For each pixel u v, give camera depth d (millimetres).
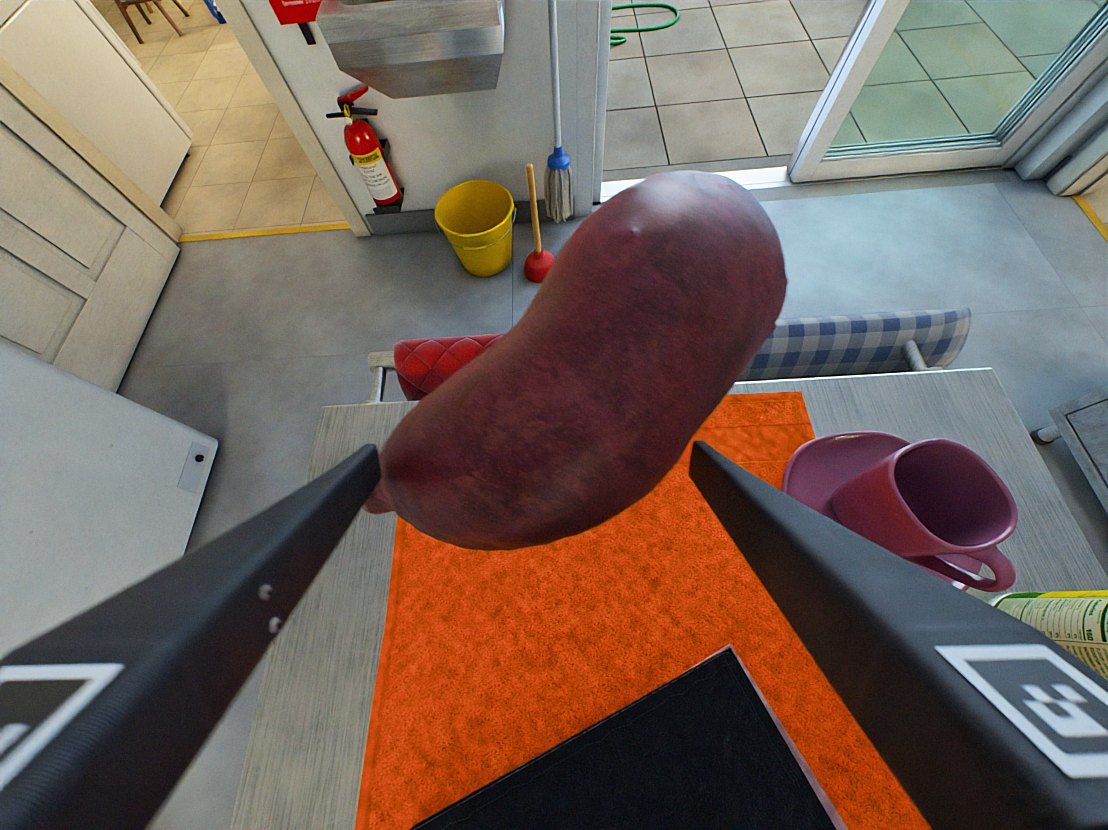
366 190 1670
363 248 1828
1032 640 57
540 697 327
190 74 2555
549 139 1506
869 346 457
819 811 276
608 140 2004
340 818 308
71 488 1002
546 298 108
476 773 310
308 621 366
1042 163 1643
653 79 2178
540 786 292
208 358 1641
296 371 1585
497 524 111
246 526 85
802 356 465
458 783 308
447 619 355
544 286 113
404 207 1745
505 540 118
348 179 1625
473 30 931
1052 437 1232
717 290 98
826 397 416
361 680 344
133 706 51
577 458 98
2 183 1302
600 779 291
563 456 98
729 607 343
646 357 95
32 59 1532
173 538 1251
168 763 56
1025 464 375
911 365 446
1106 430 1081
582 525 115
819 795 285
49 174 1425
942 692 52
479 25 922
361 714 334
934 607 63
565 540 374
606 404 96
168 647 57
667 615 344
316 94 1355
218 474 1431
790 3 2384
